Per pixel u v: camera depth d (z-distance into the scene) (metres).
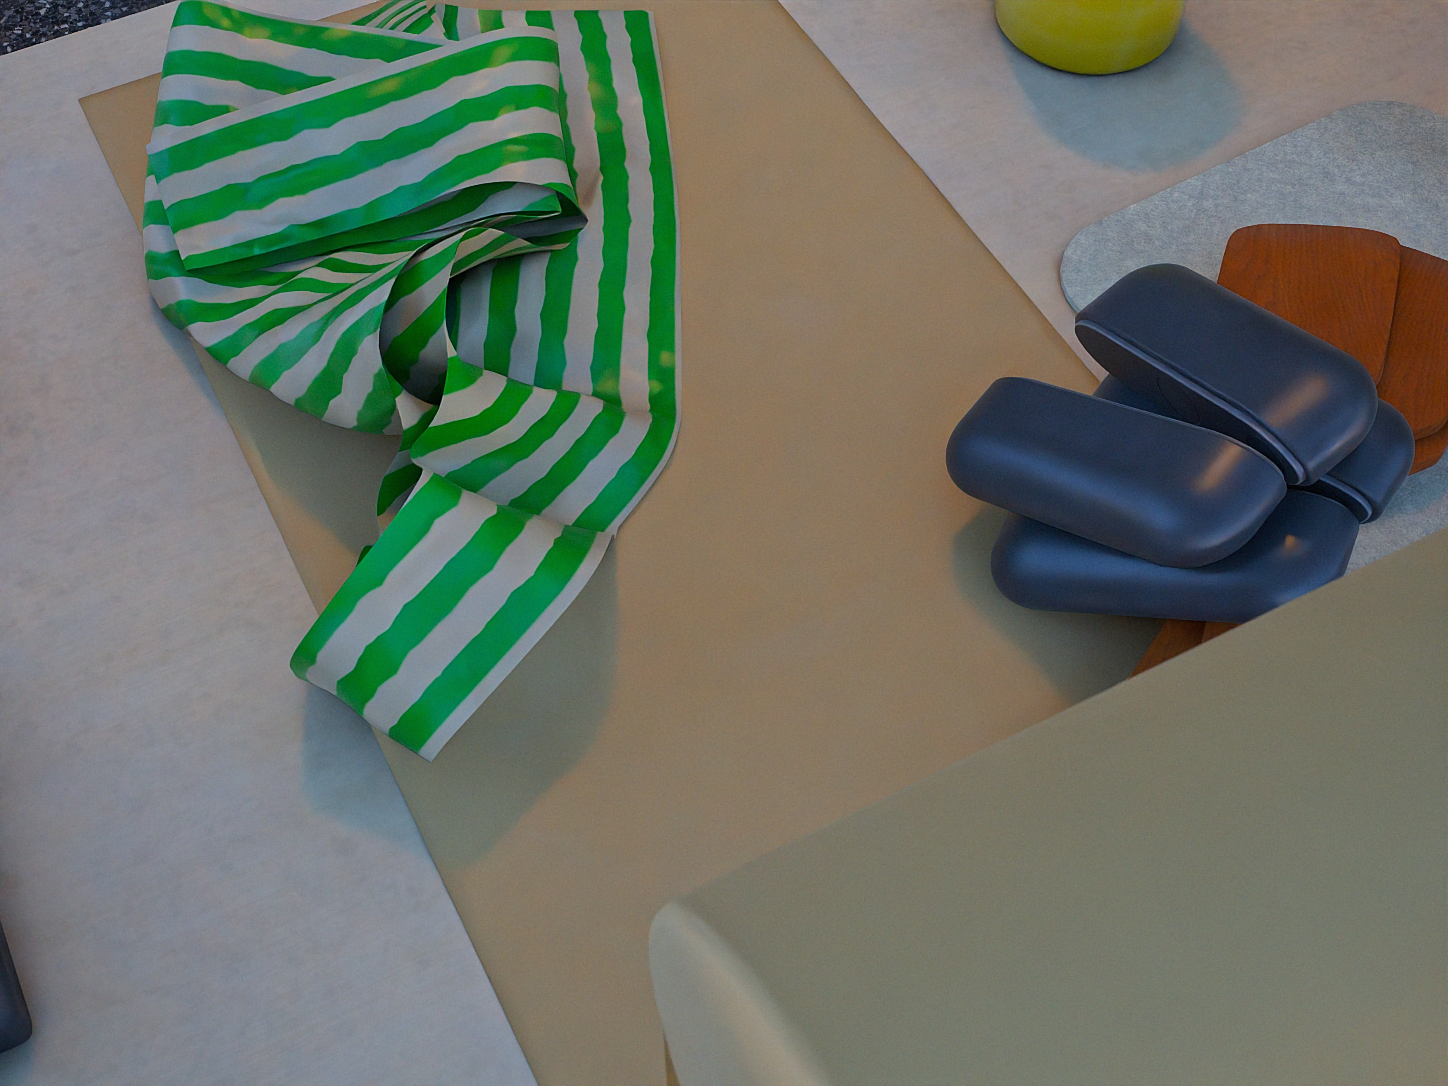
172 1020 0.482
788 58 0.701
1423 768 0.163
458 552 0.495
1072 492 0.506
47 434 0.598
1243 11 0.715
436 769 0.524
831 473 0.585
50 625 0.555
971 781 0.181
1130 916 0.155
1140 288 0.543
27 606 0.559
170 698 0.539
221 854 0.510
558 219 0.625
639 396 0.602
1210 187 0.653
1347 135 0.668
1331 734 0.168
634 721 0.532
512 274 0.601
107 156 0.674
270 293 0.596
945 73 0.696
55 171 0.671
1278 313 0.590
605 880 0.504
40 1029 0.481
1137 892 0.157
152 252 0.619
